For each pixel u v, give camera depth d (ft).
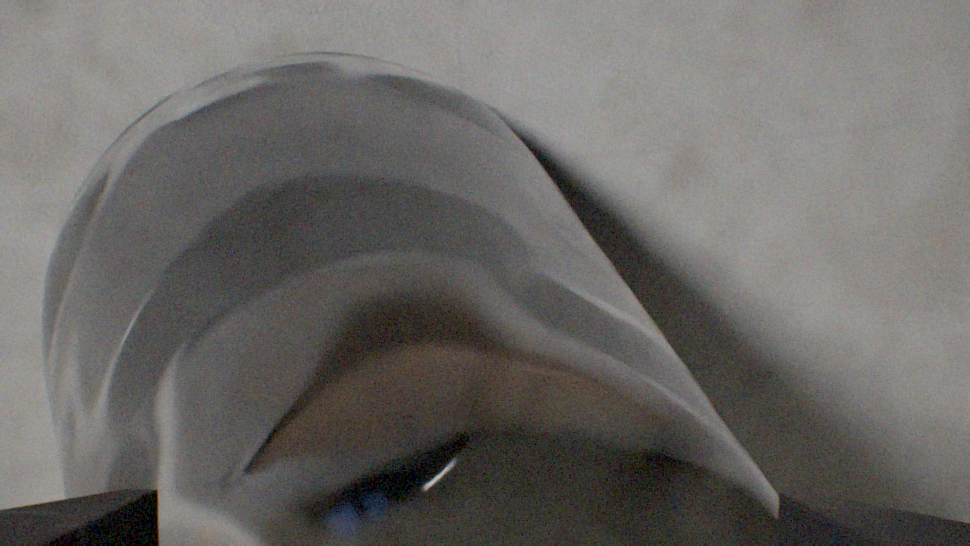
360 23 0.667
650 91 0.689
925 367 0.732
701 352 0.717
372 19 0.668
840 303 0.721
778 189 0.706
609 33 0.681
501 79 0.680
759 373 0.723
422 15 0.670
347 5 0.665
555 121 0.687
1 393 0.682
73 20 0.653
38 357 0.680
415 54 0.673
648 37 0.684
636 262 0.705
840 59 0.697
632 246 0.703
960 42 0.702
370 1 0.666
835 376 0.728
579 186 0.694
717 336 0.717
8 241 0.668
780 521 0.468
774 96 0.696
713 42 0.688
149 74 0.661
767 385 0.725
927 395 0.736
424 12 0.670
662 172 0.697
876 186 0.711
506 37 0.676
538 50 0.679
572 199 0.695
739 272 0.711
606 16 0.680
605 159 0.693
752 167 0.702
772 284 0.715
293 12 0.663
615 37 0.682
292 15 0.663
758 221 0.708
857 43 0.696
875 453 0.738
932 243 0.720
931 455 0.742
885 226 0.715
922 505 0.747
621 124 0.690
